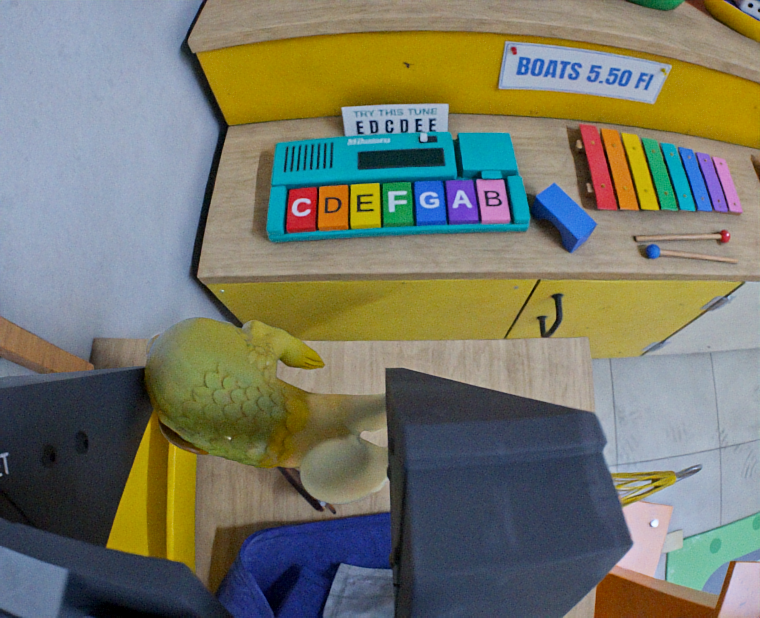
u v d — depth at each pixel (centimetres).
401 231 61.9
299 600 31.1
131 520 35.4
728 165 66.0
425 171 62.2
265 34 54.2
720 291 65.1
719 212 62.5
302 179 62.9
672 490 97.6
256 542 33.7
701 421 102.9
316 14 53.2
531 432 5.5
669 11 53.4
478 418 5.9
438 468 5.4
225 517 36.1
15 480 6.9
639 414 105.3
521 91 64.9
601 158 64.2
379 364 40.2
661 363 109.3
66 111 35.5
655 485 32.9
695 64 53.1
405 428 5.6
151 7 47.3
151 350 13.3
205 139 70.7
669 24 52.0
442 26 53.4
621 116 67.2
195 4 59.6
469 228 61.5
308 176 62.9
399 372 12.8
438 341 40.6
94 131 40.9
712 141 67.9
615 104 64.9
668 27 51.7
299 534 34.7
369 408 14.4
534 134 68.7
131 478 36.8
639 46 51.8
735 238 61.0
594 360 111.0
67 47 33.3
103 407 11.1
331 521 35.3
